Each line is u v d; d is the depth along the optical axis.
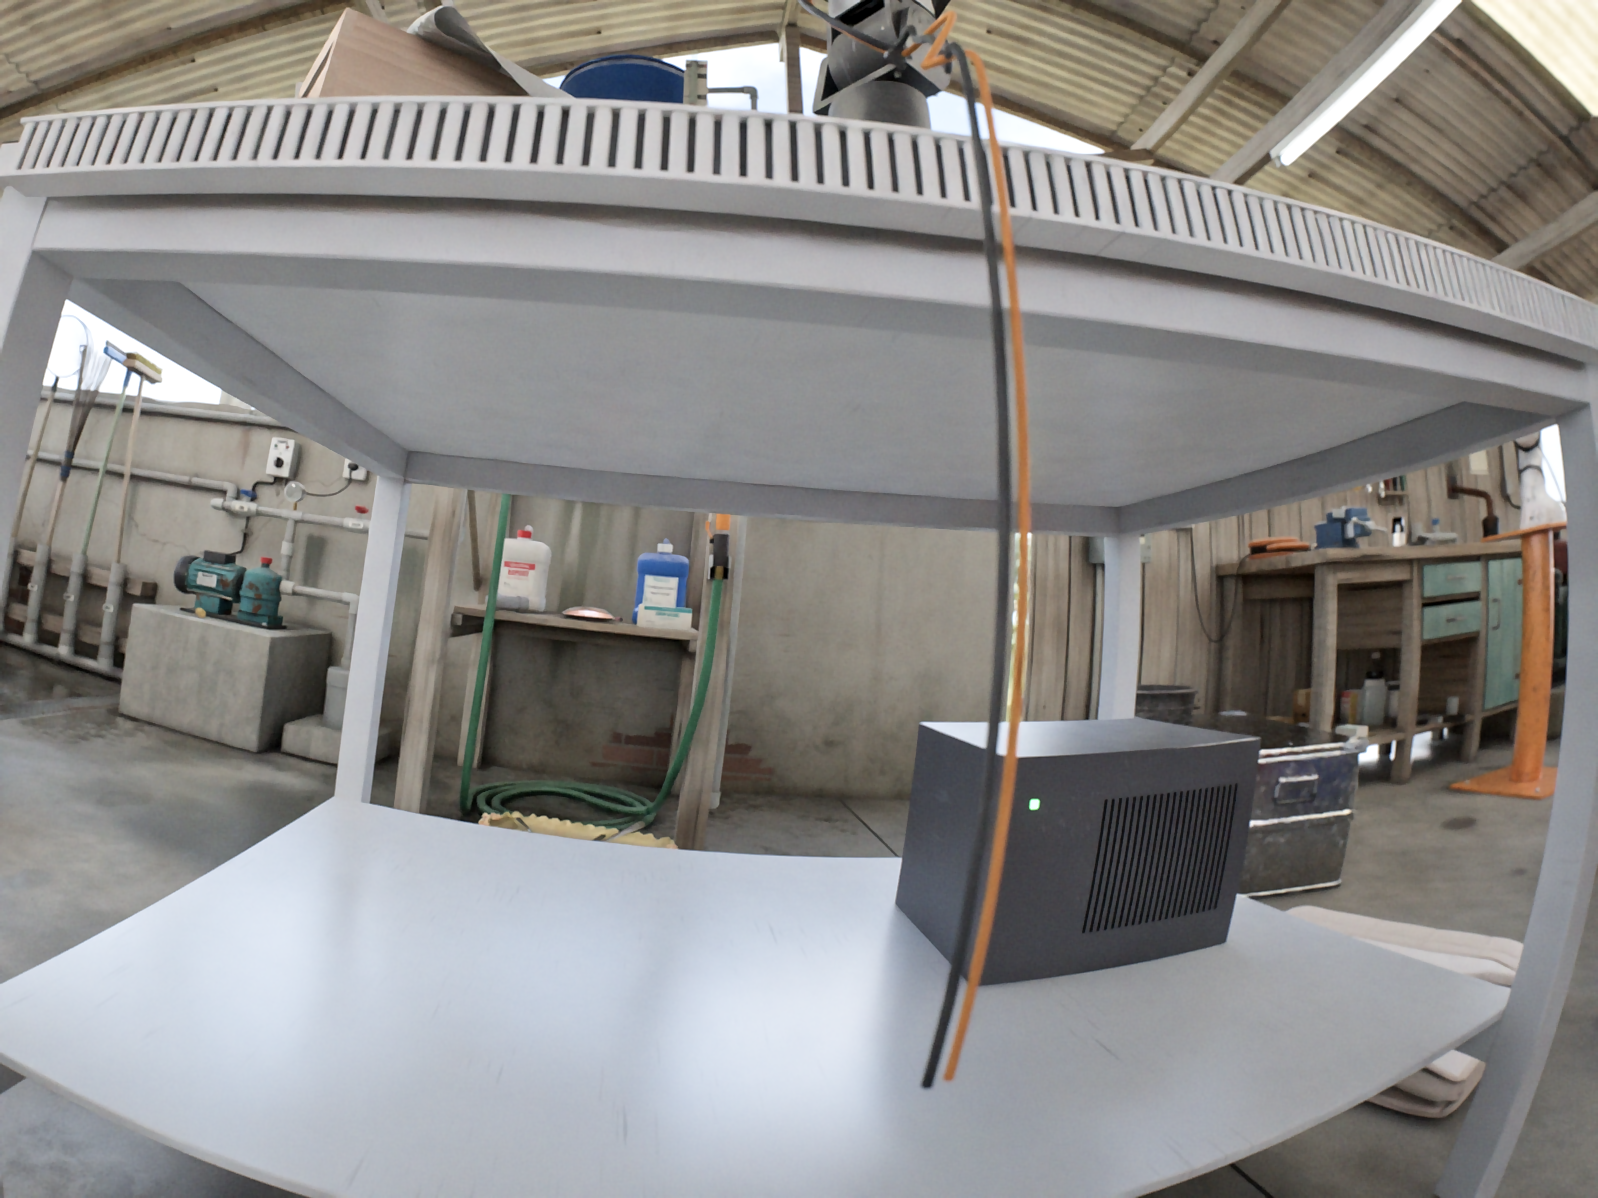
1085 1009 0.487
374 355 0.765
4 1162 0.356
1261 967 0.450
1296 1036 0.305
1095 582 2.331
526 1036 0.521
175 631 2.251
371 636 1.242
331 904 0.744
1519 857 0.557
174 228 0.423
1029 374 0.579
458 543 1.963
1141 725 0.793
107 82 3.010
